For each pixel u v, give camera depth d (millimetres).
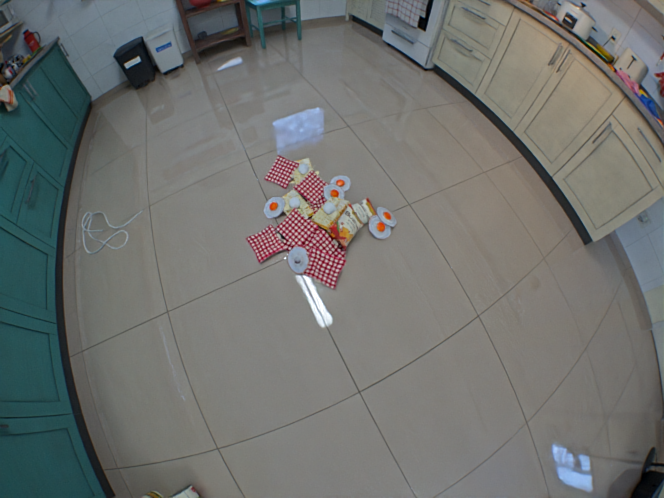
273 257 1040
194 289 986
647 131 399
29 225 747
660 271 671
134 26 1278
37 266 764
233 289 988
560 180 1065
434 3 1113
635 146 503
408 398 823
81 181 1258
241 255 1044
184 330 919
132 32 1316
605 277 979
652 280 752
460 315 940
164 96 1563
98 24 1039
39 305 710
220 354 888
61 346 801
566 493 502
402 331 923
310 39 1871
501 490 611
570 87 727
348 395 835
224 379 851
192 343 900
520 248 1056
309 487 690
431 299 969
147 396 803
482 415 773
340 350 899
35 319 652
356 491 680
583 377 771
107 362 842
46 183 931
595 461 535
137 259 1035
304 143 1288
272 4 1437
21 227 684
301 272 998
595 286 960
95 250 1054
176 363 866
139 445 710
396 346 902
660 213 613
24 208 720
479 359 866
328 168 1219
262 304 966
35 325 640
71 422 595
